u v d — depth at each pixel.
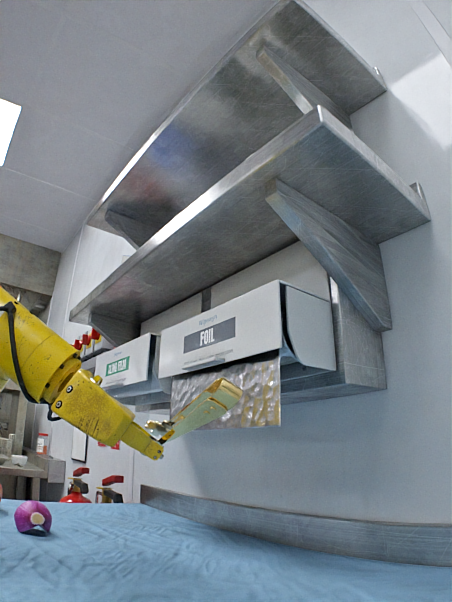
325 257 0.526
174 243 0.661
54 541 0.527
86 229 2.536
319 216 0.535
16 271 2.820
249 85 0.717
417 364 0.537
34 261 2.944
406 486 0.491
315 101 0.677
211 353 0.560
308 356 0.481
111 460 1.314
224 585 0.403
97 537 0.595
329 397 0.635
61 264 2.988
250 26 1.324
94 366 1.541
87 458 1.518
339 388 0.537
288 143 0.440
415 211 0.547
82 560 0.455
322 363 0.496
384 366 0.577
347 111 0.766
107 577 0.400
